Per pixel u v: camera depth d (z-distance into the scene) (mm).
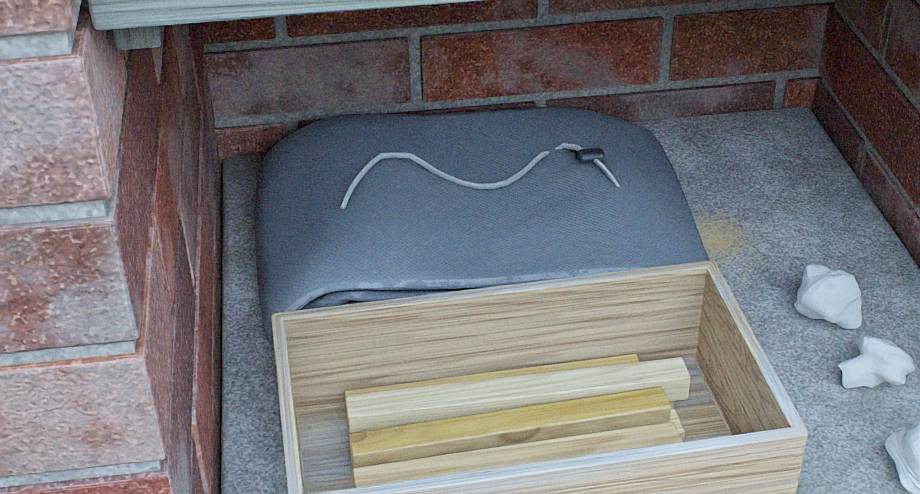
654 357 933
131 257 579
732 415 873
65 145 518
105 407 601
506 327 893
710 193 1119
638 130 1138
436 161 1066
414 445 821
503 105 1193
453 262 958
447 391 856
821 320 983
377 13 1121
